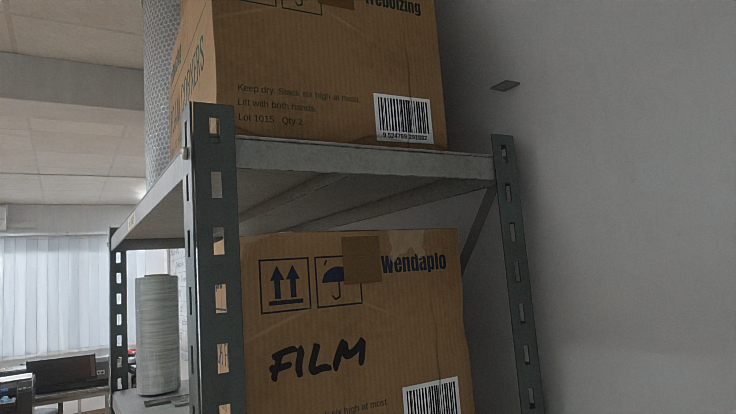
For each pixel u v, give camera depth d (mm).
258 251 523
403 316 594
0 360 6026
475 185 703
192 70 656
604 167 577
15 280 6233
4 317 6122
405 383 582
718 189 476
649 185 532
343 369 548
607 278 573
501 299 711
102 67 2727
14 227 6322
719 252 475
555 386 633
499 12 716
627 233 553
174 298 1148
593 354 588
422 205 869
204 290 427
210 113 453
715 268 478
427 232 629
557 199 631
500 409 712
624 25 557
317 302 545
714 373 479
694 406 494
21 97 2514
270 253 529
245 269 513
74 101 2633
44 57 2593
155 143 1012
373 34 640
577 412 606
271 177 649
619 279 561
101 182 5570
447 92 813
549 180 642
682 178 504
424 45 677
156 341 1105
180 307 2611
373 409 558
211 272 433
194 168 449
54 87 2595
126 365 1211
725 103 471
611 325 569
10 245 6254
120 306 1223
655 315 526
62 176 5160
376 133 620
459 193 731
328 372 539
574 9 611
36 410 5019
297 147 496
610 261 570
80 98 2649
